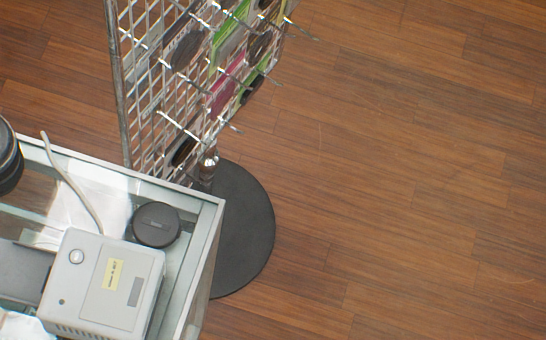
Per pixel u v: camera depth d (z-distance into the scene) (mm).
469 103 2251
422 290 2084
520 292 2104
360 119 2210
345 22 2294
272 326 2026
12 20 2213
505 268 2119
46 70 2178
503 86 2274
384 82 2249
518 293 2102
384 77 2253
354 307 2057
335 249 2097
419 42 2294
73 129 2136
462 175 2186
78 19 2230
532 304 2097
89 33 2220
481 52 2300
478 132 2227
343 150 2180
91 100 2164
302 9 2295
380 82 2248
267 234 2078
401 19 2311
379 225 2126
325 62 2252
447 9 2332
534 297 2103
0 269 1058
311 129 2190
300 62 2246
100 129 2142
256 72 1429
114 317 993
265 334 2019
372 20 2302
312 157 2167
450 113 2237
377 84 2245
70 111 2150
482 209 2162
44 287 1056
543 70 2299
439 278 2097
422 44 2293
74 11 2236
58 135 2128
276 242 2090
